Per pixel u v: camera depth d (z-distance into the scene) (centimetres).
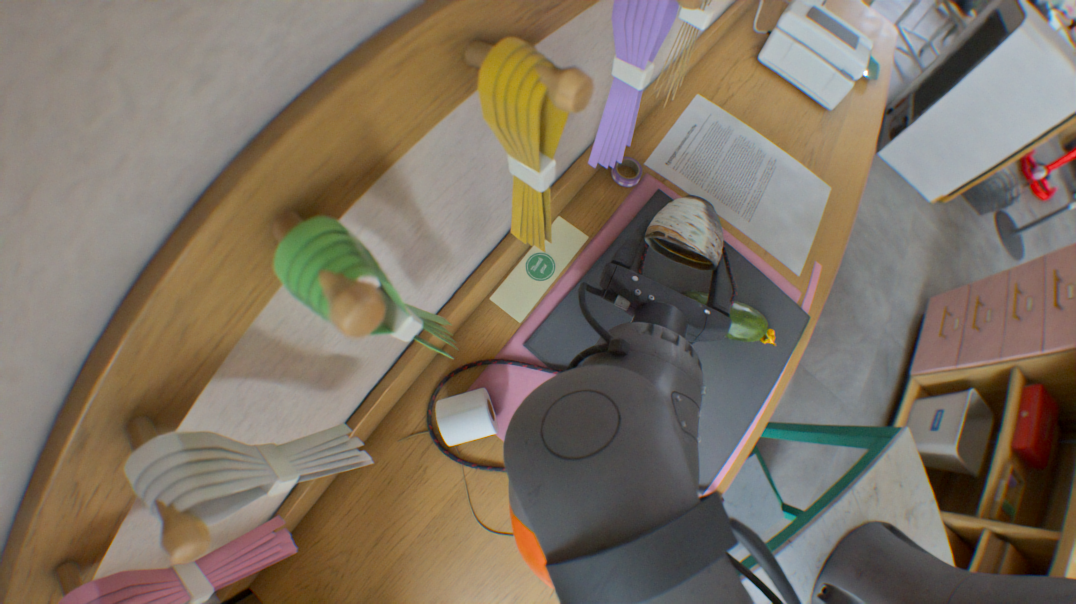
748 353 44.9
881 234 150.5
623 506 14.6
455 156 25.2
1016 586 15.7
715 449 41.4
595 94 37.9
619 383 20.3
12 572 5.5
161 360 11.3
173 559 8.4
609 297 34.3
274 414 24.3
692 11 28.4
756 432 42.2
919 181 155.0
